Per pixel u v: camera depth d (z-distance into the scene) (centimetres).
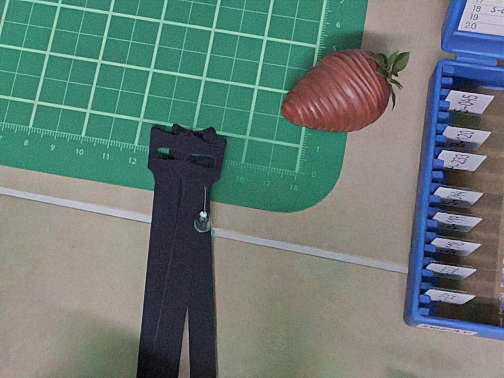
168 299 39.8
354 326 40.1
